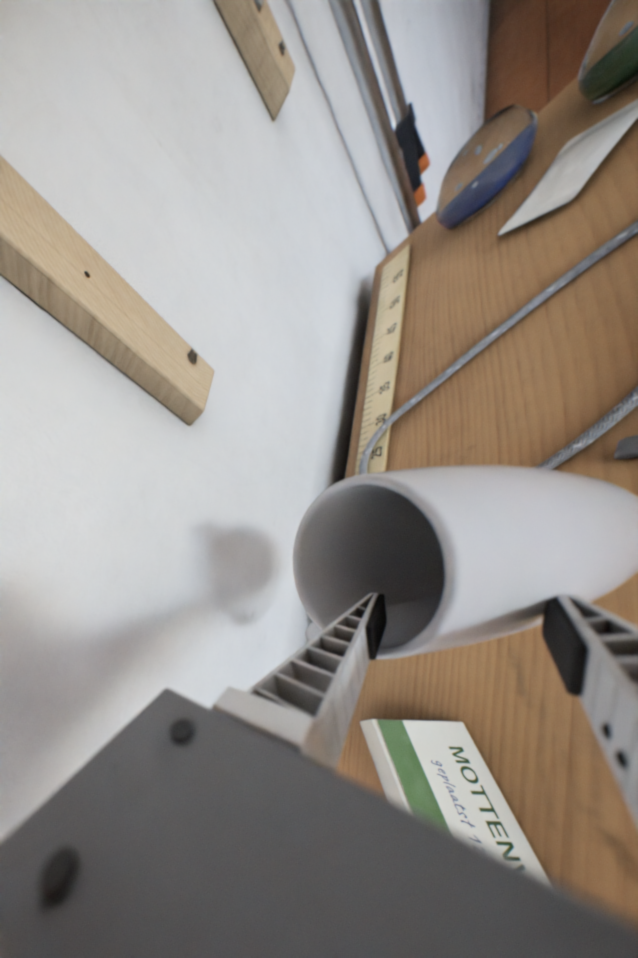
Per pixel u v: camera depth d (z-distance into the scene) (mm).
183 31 224
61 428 165
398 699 219
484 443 221
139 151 199
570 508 75
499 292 245
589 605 70
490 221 271
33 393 156
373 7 361
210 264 236
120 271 188
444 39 741
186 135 224
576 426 182
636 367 169
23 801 150
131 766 54
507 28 1128
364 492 118
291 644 293
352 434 334
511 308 234
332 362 355
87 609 171
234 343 252
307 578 151
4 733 145
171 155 215
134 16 198
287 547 292
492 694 178
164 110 212
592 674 58
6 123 151
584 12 897
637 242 184
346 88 394
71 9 173
